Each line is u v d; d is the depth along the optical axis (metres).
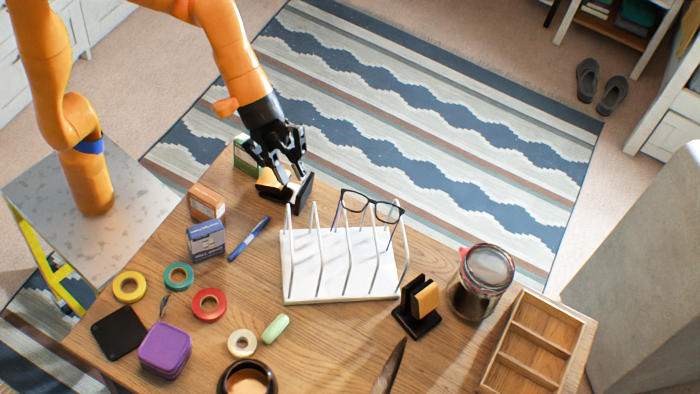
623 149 2.773
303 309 1.373
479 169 2.624
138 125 2.540
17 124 2.470
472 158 2.652
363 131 2.661
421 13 3.134
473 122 2.766
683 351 1.841
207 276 1.388
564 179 2.649
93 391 1.944
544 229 2.495
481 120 2.779
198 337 1.310
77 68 2.667
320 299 1.372
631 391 2.111
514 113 2.826
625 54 3.158
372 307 1.395
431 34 3.057
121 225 1.531
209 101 2.648
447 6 3.188
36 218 1.512
